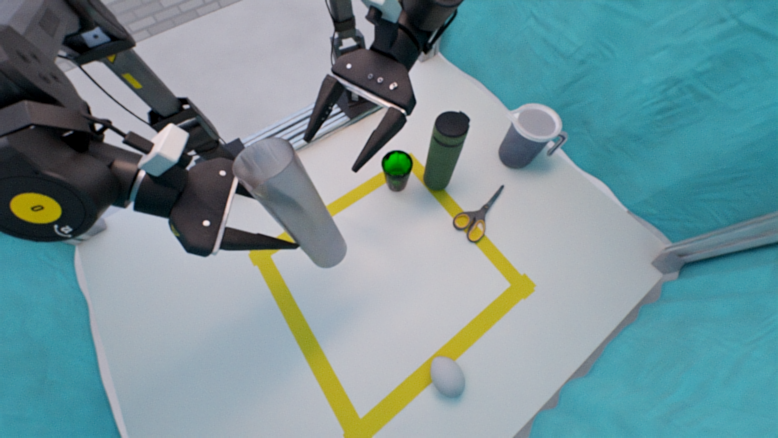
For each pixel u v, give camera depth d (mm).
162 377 555
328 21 2506
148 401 538
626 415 388
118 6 2143
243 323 598
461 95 880
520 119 657
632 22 507
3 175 167
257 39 2402
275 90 2141
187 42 2390
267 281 635
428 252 664
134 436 514
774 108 418
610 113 623
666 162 585
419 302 616
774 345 331
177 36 2425
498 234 683
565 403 515
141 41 2399
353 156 782
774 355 321
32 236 186
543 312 607
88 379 529
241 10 2583
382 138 320
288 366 564
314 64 2264
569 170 762
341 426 521
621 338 564
